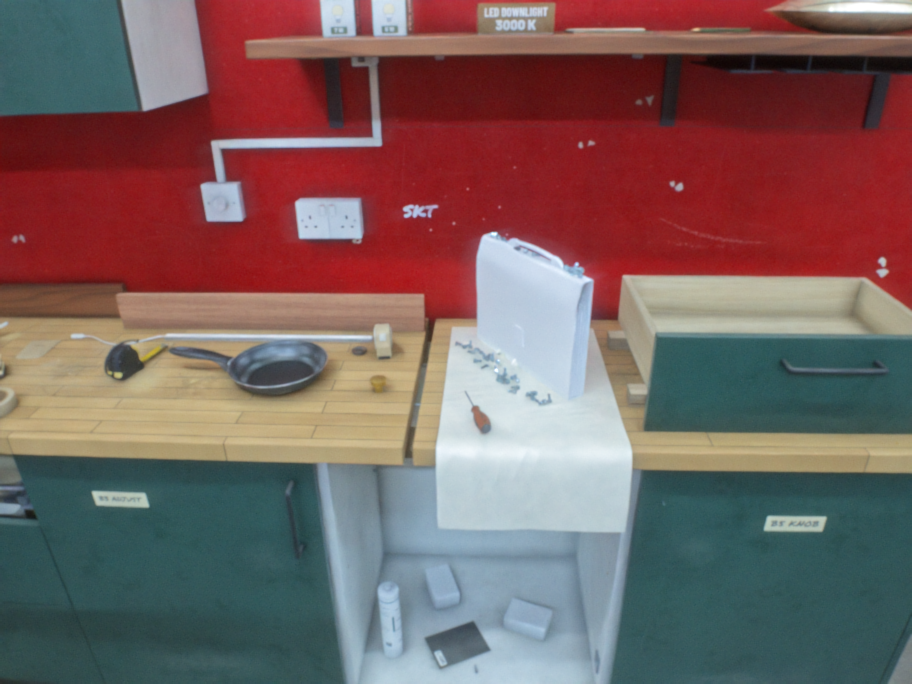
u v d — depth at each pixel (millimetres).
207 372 1396
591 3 1301
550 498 1151
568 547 1877
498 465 1132
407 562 1888
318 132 1445
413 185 1488
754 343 1084
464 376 1363
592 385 1321
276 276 1607
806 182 1435
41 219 1571
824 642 1346
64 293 1635
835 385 1111
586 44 1065
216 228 1559
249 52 1098
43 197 1546
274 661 1464
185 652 1469
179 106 1435
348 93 1405
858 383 1106
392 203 1509
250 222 1548
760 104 1368
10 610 1443
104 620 1436
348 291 1615
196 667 1491
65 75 1110
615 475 1123
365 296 1528
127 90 1117
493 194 1487
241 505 1258
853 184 1430
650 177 1450
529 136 1425
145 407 1272
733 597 1299
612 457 1120
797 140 1396
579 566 1814
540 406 1254
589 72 1359
